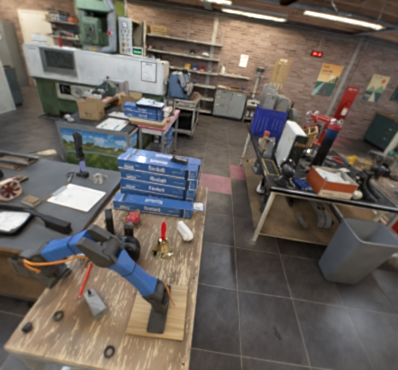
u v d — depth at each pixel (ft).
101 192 4.702
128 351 2.400
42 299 2.727
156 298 2.505
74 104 14.592
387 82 19.371
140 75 13.001
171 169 4.203
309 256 7.472
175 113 11.279
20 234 3.482
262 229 7.458
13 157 5.359
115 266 2.217
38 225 3.696
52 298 2.757
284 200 9.227
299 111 21.700
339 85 19.916
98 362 2.276
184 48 19.626
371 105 20.635
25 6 18.817
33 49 12.716
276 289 6.204
